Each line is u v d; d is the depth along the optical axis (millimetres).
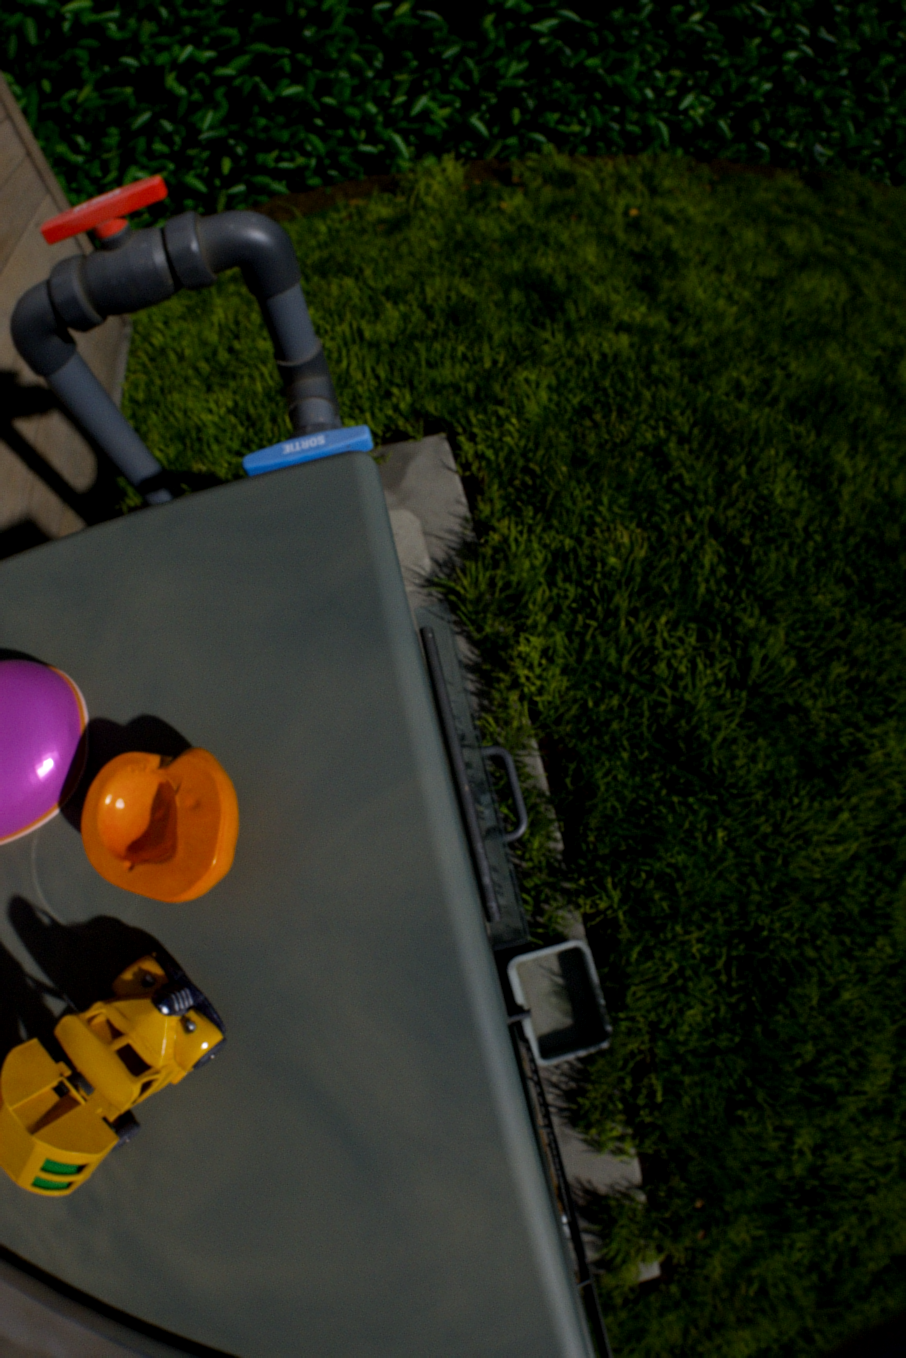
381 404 1214
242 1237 154
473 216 1436
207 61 1097
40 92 971
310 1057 181
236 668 232
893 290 1350
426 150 1604
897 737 901
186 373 1306
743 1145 678
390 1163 166
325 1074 179
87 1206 156
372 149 1502
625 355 1202
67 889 204
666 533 1036
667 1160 702
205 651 235
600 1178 694
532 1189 161
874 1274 541
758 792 898
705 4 987
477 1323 138
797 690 934
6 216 770
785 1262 592
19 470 860
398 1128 171
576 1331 136
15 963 194
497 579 967
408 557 1058
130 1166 164
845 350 1220
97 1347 114
